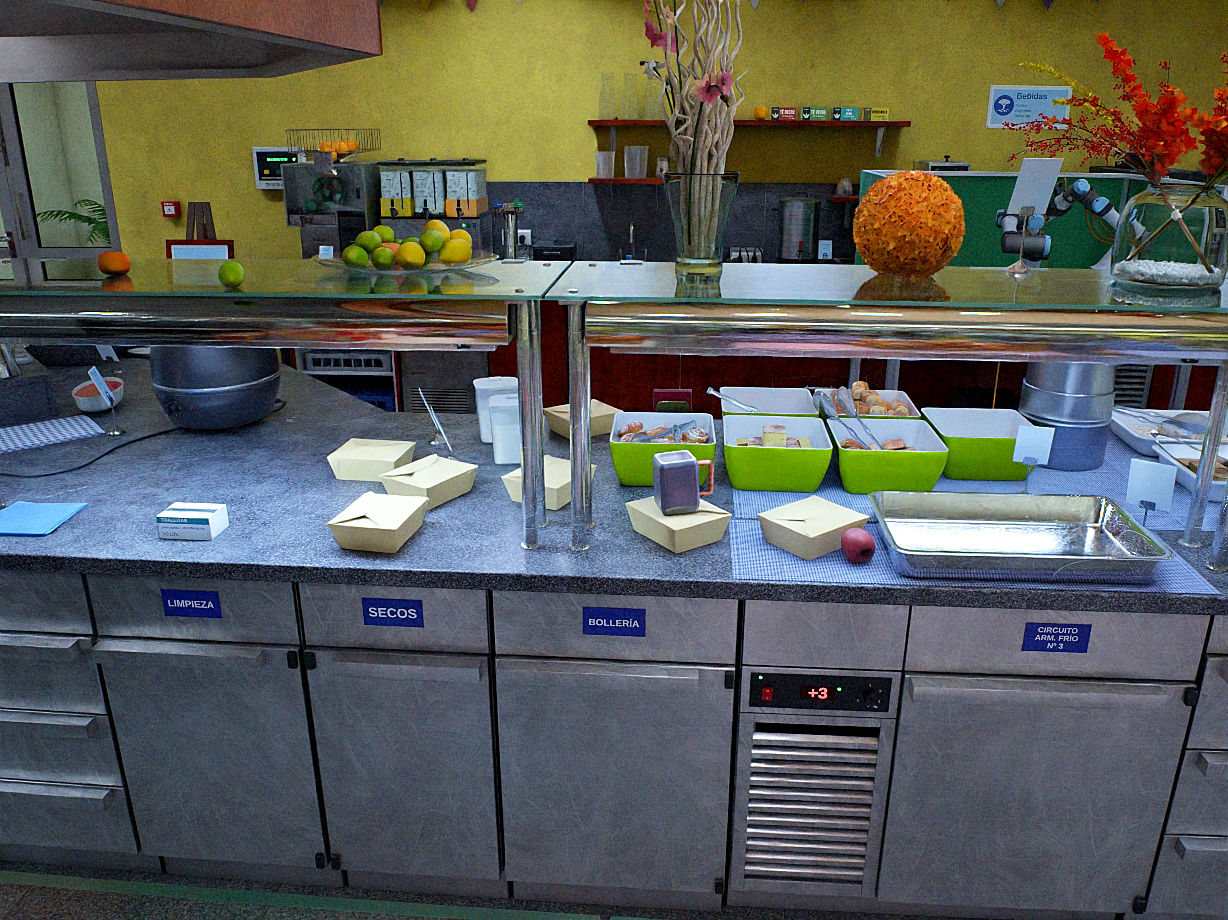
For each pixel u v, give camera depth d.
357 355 5.385
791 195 5.431
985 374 5.036
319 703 2.002
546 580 1.840
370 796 2.073
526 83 5.355
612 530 2.036
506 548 1.950
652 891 2.187
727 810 2.010
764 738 1.958
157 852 2.179
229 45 3.631
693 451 2.213
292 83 5.454
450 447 2.390
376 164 5.291
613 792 2.017
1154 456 2.472
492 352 5.275
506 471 2.379
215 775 2.089
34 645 1.974
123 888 0.417
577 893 2.207
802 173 5.397
